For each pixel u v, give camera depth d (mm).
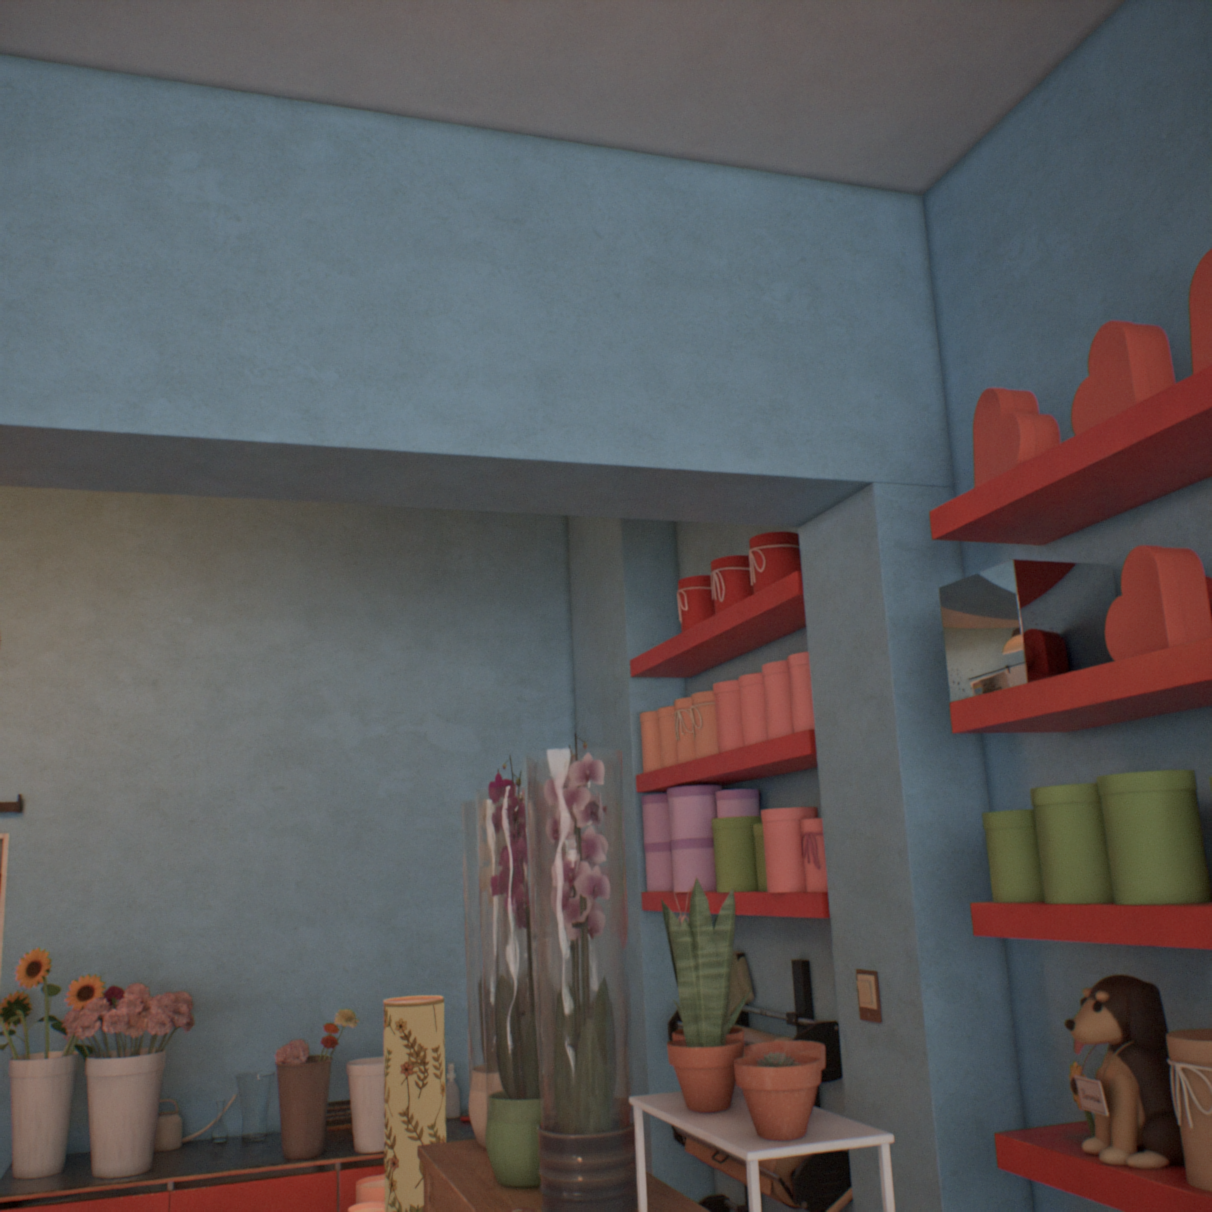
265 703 5238
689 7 2651
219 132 2818
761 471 3082
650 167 3173
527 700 5610
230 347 2717
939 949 2952
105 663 5070
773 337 3180
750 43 2776
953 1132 2861
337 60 2770
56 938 4795
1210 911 2015
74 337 2614
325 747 5278
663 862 4667
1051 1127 2567
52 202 2661
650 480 3086
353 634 5422
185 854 5009
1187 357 2496
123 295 2667
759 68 2864
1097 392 2395
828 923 3855
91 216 2682
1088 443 2321
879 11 2691
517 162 3050
